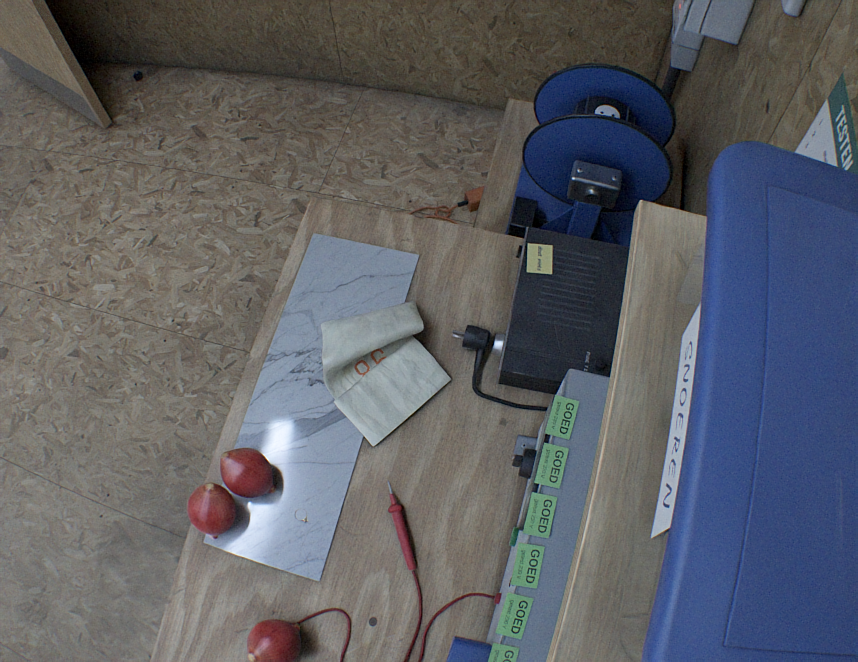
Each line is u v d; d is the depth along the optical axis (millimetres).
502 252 1091
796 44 678
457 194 2189
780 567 215
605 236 1172
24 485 1821
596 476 359
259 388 1006
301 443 970
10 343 2027
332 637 855
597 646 319
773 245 271
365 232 1115
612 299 979
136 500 1805
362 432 964
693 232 420
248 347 1993
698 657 206
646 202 430
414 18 2024
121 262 2136
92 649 1614
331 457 960
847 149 514
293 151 2290
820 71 596
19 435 1890
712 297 266
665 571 228
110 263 2137
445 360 1018
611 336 955
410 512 927
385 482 946
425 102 2361
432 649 845
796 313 258
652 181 1053
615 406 374
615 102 1056
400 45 2156
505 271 1076
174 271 2112
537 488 729
